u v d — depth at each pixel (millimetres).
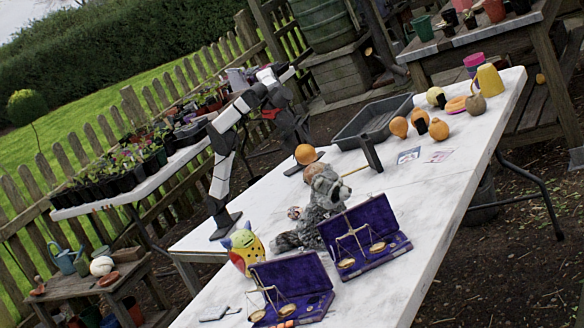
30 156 12407
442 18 4215
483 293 2964
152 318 3727
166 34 17679
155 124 4568
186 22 17113
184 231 5319
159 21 17506
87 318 3811
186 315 2092
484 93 2767
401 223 2069
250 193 3156
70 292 3638
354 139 2849
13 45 29590
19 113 18396
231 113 2623
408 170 2424
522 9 3470
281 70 5074
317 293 1856
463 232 3528
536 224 3291
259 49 6973
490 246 3293
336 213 2119
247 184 5760
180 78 5950
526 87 4242
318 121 6629
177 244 2933
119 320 3539
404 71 6421
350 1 6855
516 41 3534
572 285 2742
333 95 6991
